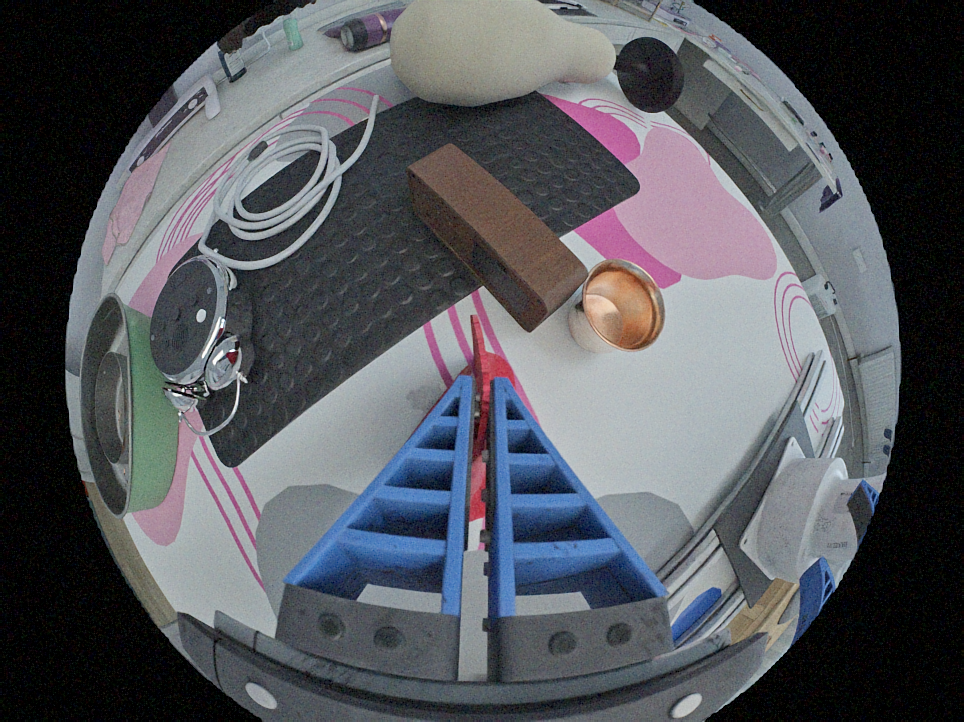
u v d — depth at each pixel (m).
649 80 0.275
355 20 0.290
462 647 0.230
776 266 0.319
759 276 0.312
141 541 0.204
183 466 0.237
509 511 0.060
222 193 0.279
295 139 0.295
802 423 0.247
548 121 0.319
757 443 0.277
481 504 0.243
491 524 0.067
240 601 0.217
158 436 0.204
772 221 1.309
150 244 0.272
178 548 0.217
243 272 0.269
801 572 0.146
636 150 0.326
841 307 1.170
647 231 0.305
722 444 0.275
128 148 0.196
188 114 0.321
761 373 0.291
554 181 0.303
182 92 0.271
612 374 0.278
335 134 0.306
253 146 0.293
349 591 0.059
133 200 0.283
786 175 1.099
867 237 0.604
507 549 0.053
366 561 0.056
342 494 0.249
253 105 0.344
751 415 0.282
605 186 0.306
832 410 0.295
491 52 0.199
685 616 0.242
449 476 0.074
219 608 0.209
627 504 0.261
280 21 0.306
